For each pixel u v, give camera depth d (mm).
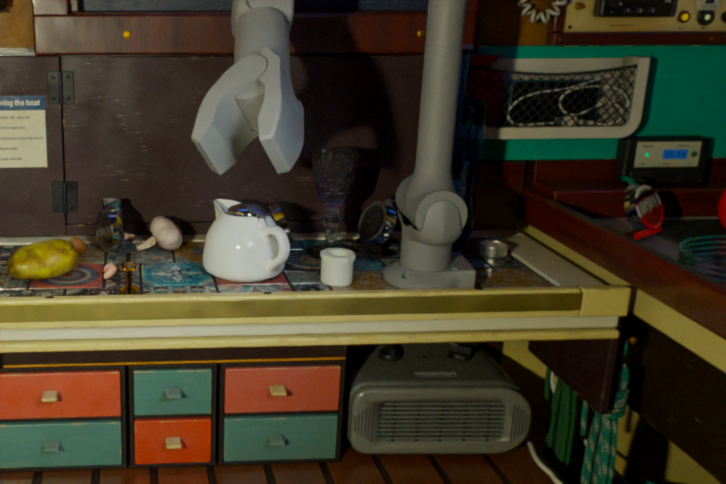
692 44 1279
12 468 1203
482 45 1288
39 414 1179
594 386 1143
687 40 1276
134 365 1170
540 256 1225
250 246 1099
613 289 1051
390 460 1235
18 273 1095
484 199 1341
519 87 1282
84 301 1017
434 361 1290
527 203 1326
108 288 1097
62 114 1284
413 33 1255
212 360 1174
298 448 1216
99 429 1191
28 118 1266
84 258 1218
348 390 1238
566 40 1266
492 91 1285
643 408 1226
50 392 1164
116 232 1202
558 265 1185
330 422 1207
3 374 1161
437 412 1214
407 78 1280
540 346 1293
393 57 1270
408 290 1045
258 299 1027
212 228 1136
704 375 1094
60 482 1181
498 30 1283
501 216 1350
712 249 1129
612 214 1294
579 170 1347
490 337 1068
